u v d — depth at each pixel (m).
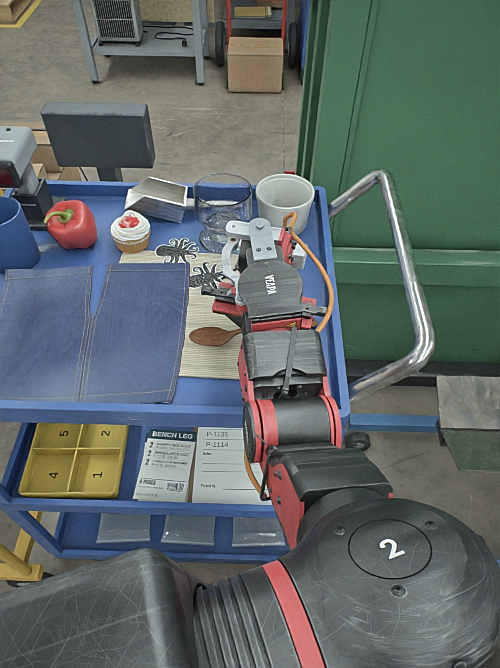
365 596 0.218
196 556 1.172
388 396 1.721
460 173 1.162
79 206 0.836
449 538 0.240
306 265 0.853
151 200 0.881
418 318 0.635
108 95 3.059
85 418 0.656
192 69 3.291
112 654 0.190
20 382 0.696
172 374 0.703
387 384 0.642
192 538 1.227
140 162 1.119
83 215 0.826
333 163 1.142
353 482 0.325
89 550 1.178
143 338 0.743
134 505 0.914
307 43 1.402
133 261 0.851
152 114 2.918
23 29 3.683
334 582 0.227
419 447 1.602
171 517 1.258
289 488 0.345
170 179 2.513
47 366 0.713
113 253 0.868
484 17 0.911
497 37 0.936
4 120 2.862
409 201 1.227
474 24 0.920
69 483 0.939
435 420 1.534
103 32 3.006
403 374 0.625
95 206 0.950
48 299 0.795
